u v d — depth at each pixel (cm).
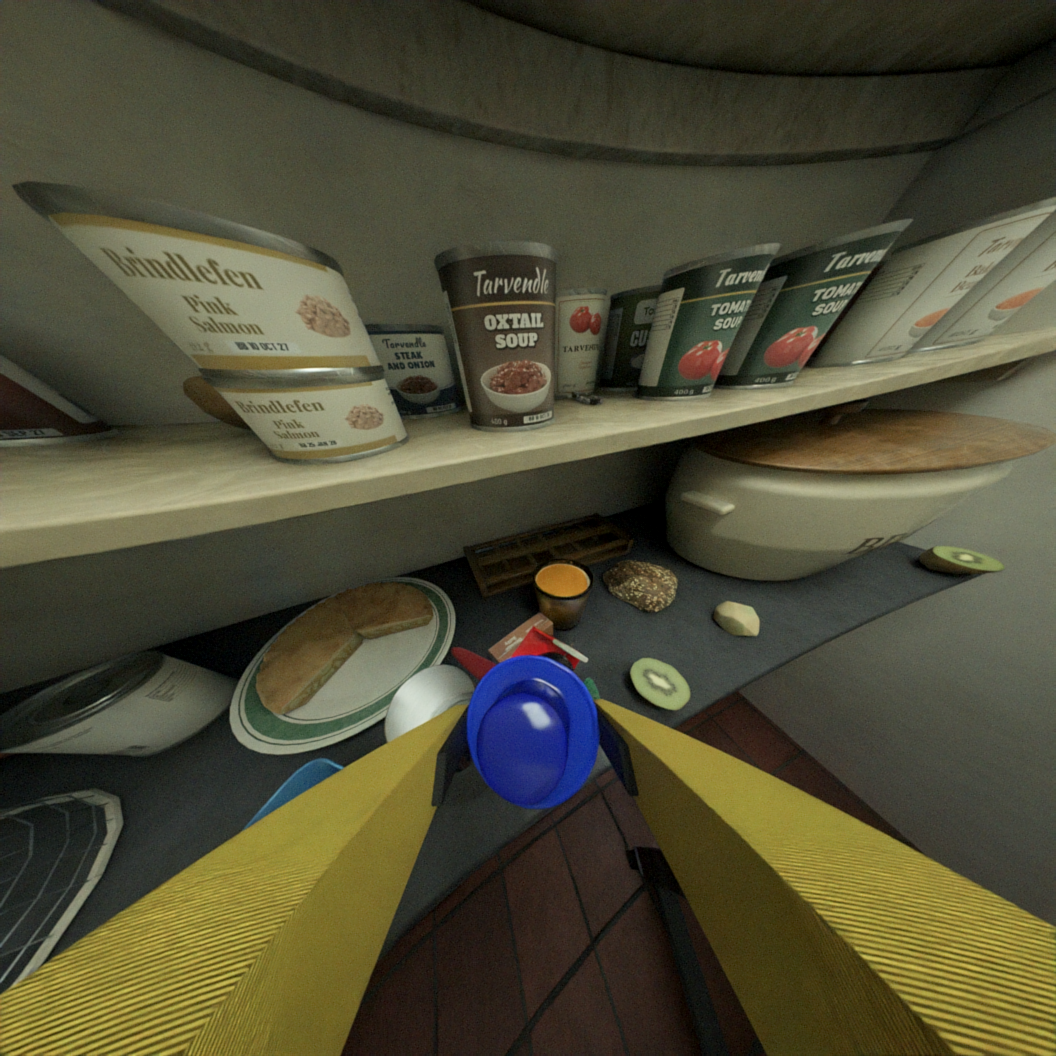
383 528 46.2
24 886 27.7
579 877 73.5
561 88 26.2
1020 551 47.2
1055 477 43.5
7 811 28.7
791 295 25.9
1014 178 41.7
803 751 90.6
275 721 32.5
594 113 27.6
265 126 23.4
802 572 44.1
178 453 20.0
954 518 49.9
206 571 40.0
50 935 25.2
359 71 22.6
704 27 26.8
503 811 26.4
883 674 66.0
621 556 54.8
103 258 12.0
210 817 28.4
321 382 14.6
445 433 22.1
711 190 36.0
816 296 25.5
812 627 40.1
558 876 73.7
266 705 31.8
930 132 41.1
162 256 11.5
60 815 28.1
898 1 29.6
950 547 48.3
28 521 12.0
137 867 27.1
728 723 95.7
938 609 55.3
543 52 25.2
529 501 55.4
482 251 14.8
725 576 48.9
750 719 96.6
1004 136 42.1
